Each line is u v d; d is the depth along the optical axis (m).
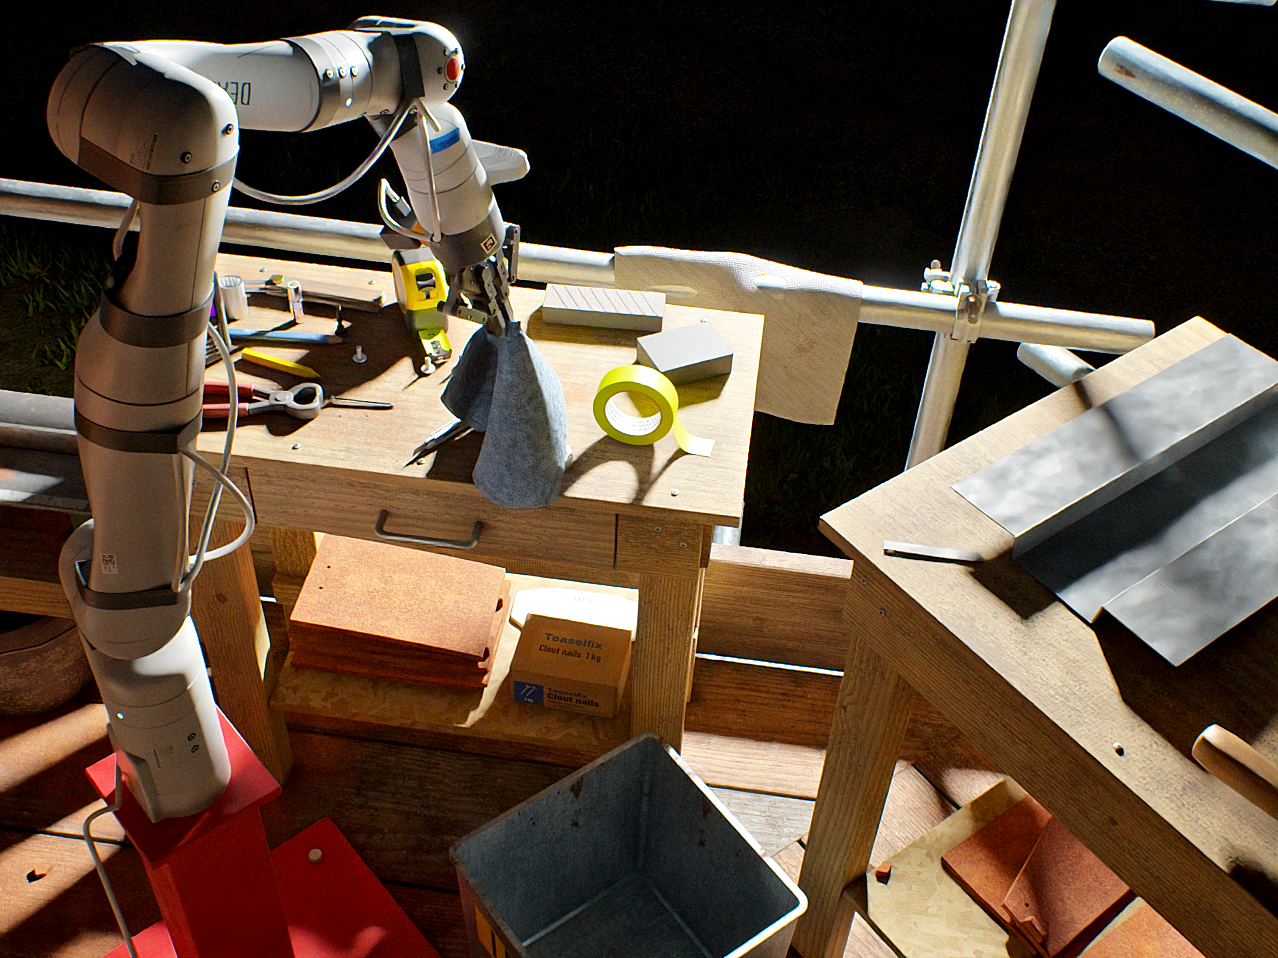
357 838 2.065
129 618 1.173
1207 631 1.310
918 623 1.397
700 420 1.688
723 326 1.821
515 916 1.900
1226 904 1.197
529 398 1.524
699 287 1.915
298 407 1.650
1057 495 1.432
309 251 1.963
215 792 1.395
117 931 1.945
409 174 1.302
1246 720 1.274
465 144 1.297
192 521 1.753
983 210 1.844
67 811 2.076
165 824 1.381
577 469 1.618
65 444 1.915
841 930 1.885
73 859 2.021
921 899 1.784
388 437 1.644
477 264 1.411
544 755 2.182
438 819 2.093
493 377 1.573
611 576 2.236
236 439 1.630
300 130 1.120
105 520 1.116
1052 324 1.888
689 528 1.617
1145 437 1.501
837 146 8.352
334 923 1.954
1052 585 1.379
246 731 2.039
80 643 2.159
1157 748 1.247
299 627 1.998
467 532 1.668
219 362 1.728
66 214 1.970
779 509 6.147
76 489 1.877
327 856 2.027
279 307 1.811
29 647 2.043
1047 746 1.309
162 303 1.008
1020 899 1.752
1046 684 1.294
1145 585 1.348
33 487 1.876
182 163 0.943
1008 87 1.728
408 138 1.273
